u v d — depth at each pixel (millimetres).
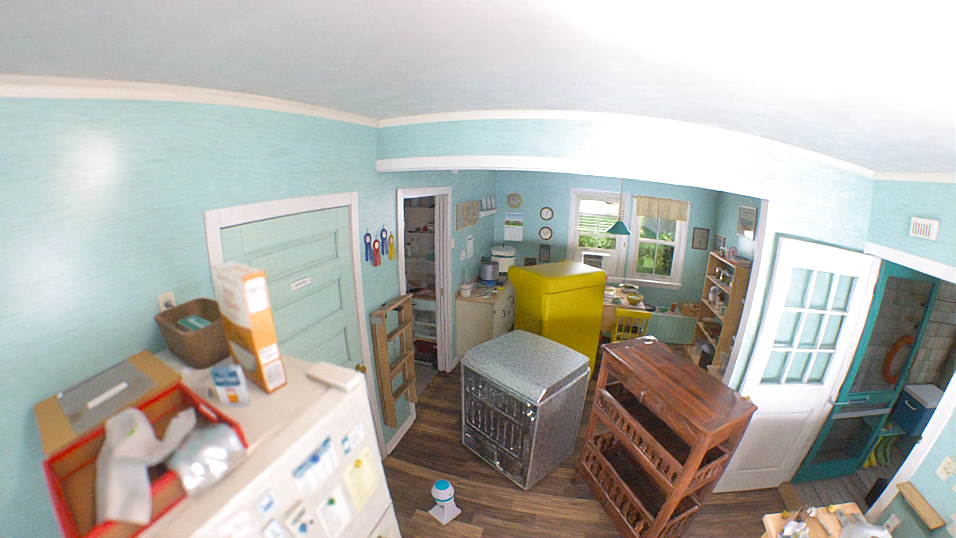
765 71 627
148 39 392
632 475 2063
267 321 676
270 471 481
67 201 449
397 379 2715
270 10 488
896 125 501
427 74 1136
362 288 2125
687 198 4327
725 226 3889
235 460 448
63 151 404
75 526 177
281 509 490
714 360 3352
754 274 1660
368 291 2223
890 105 425
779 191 1427
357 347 2142
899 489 599
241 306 632
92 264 558
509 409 2182
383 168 2101
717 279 3711
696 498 1450
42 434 265
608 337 4867
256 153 1189
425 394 3473
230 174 1079
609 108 1525
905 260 897
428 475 2370
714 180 1554
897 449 1489
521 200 5043
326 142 1620
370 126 1970
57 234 431
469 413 2551
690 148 1564
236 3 415
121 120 566
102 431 344
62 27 196
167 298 855
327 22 614
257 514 428
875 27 228
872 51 290
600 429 2904
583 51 841
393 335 2341
